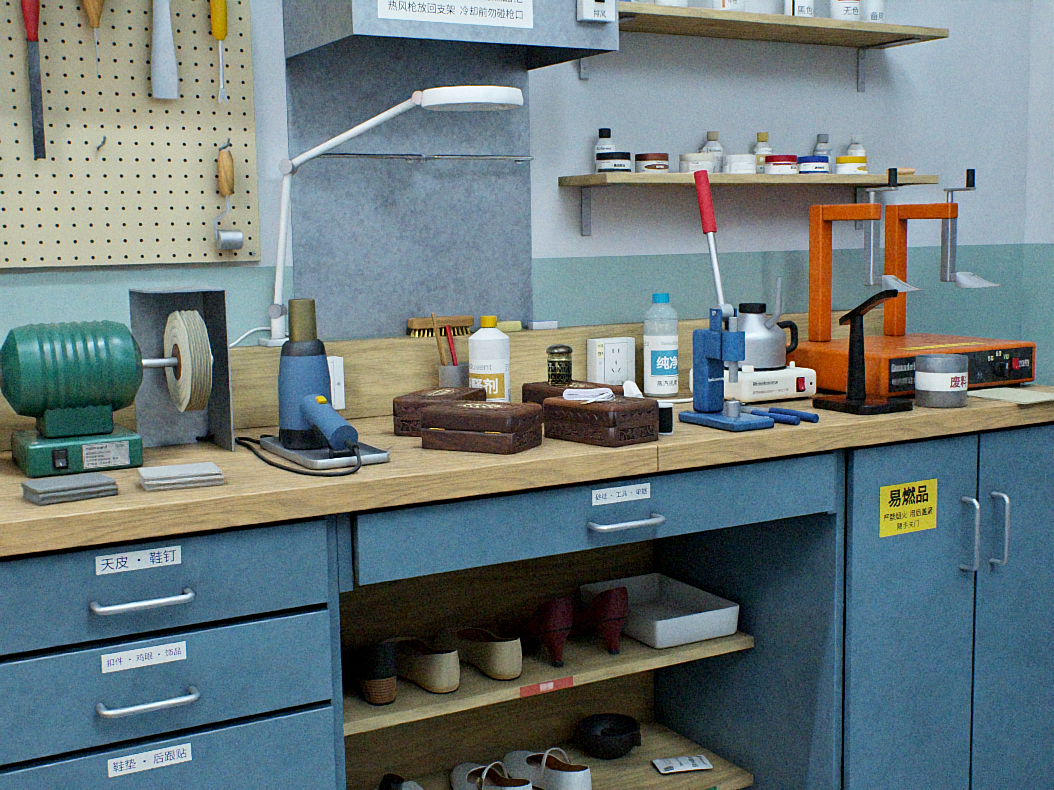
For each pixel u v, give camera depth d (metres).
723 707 2.453
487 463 1.778
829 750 2.202
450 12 1.972
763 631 2.332
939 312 2.963
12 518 1.483
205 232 2.108
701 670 2.505
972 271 3.002
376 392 2.238
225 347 1.897
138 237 2.057
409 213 2.294
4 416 1.946
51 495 1.553
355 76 2.220
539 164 2.418
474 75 2.329
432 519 1.757
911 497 2.197
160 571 1.582
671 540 2.560
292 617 1.672
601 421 1.892
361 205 2.249
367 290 2.270
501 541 1.813
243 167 2.128
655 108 2.532
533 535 1.838
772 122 2.676
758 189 2.675
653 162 2.386
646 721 2.653
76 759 1.555
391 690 2.049
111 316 2.065
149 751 1.597
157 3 2.009
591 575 2.552
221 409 1.940
